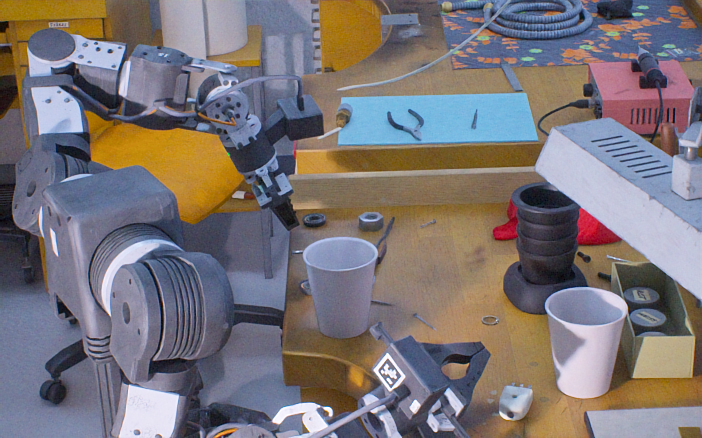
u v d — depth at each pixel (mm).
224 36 3726
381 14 2986
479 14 2874
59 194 1466
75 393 3459
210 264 1372
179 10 3671
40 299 3909
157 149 3497
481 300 1779
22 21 3598
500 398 1543
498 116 2348
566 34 2714
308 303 1786
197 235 4249
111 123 3717
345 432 1413
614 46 2663
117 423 1412
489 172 2030
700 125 1472
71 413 3378
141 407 1400
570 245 1728
